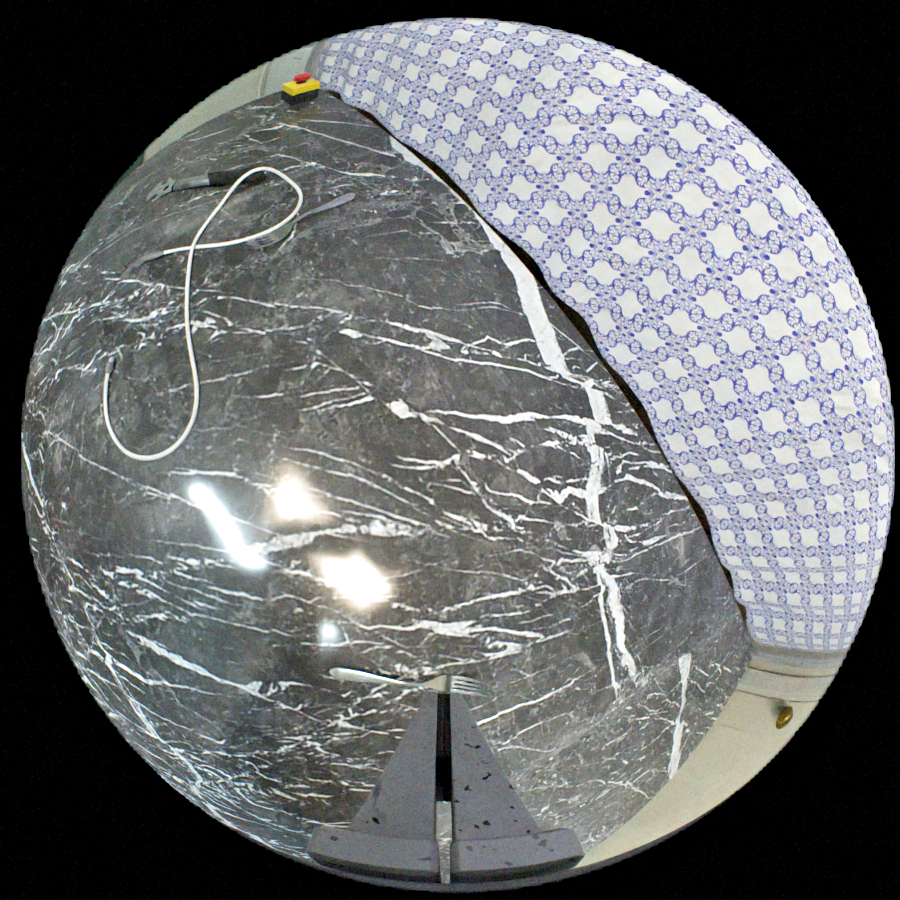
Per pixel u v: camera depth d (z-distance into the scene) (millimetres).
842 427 266
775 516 454
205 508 341
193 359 352
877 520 234
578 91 259
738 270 296
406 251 471
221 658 317
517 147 385
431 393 451
